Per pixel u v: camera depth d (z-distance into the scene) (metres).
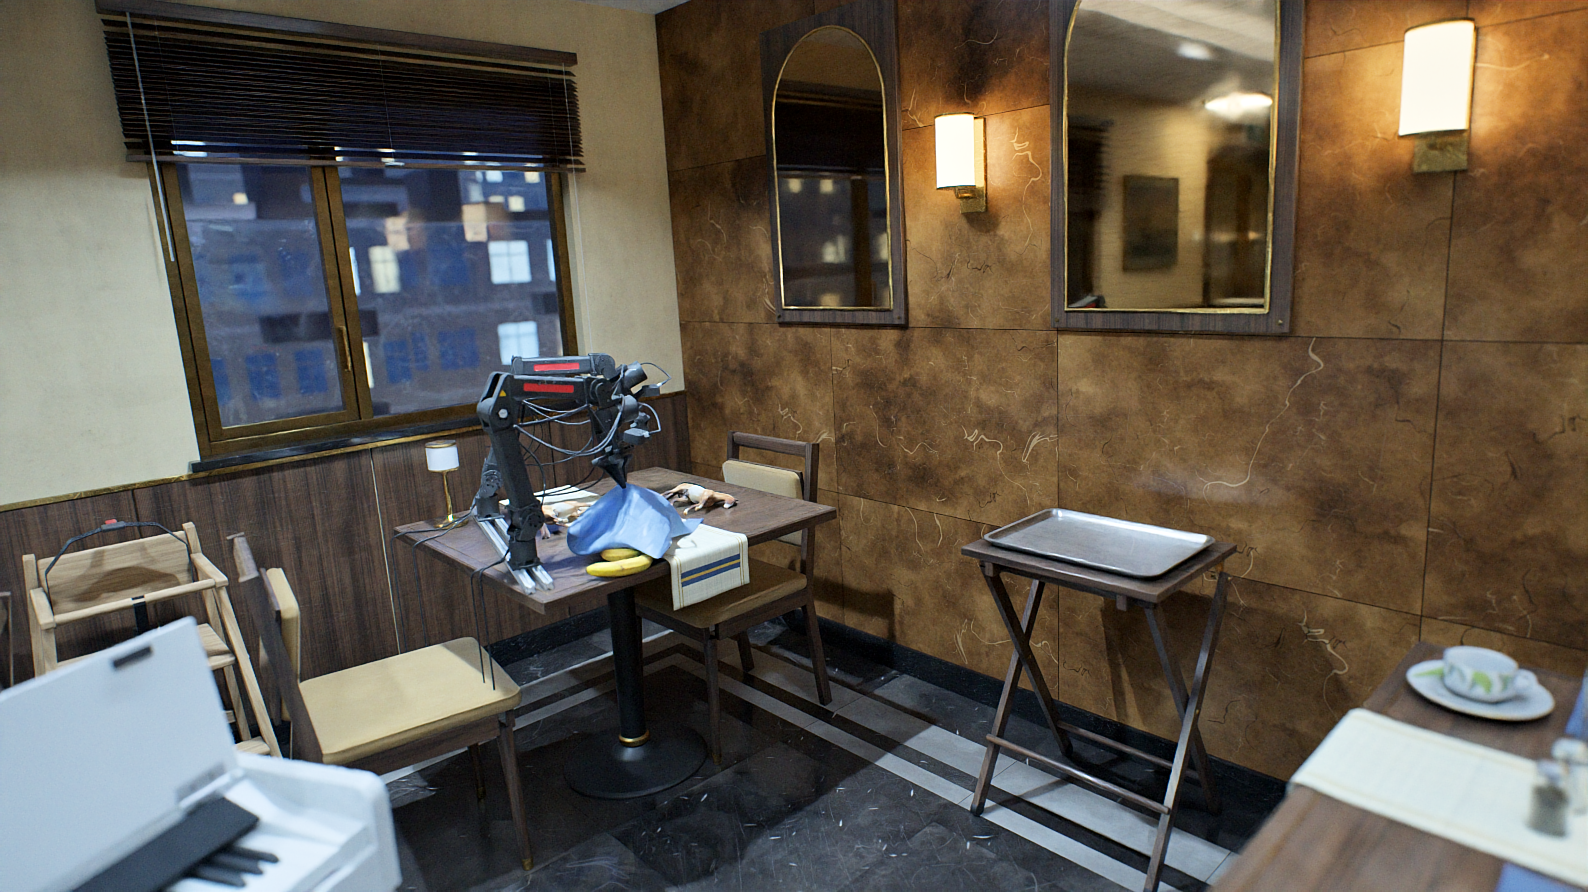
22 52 2.324
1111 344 2.410
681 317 3.792
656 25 3.588
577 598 2.007
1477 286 1.817
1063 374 2.529
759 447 2.995
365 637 3.041
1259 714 2.286
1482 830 1.056
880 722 2.847
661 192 3.687
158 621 2.646
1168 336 2.294
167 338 2.595
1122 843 2.216
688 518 2.524
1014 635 2.345
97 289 2.475
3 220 2.331
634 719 2.651
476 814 2.476
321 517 2.910
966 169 2.530
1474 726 1.277
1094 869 2.129
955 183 2.533
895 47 2.737
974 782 2.501
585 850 2.298
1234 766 2.342
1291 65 1.972
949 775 2.541
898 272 2.871
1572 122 1.673
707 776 2.599
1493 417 1.834
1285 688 2.228
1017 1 2.442
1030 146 2.486
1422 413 1.922
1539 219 1.731
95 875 1.086
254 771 1.283
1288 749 2.248
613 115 3.503
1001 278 2.624
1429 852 1.026
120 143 2.479
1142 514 2.427
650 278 3.691
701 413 3.802
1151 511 2.407
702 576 2.237
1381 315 1.947
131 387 2.548
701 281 3.652
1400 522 1.986
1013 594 2.782
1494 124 1.756
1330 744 1.244
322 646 2.950
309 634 2.919
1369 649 2.075
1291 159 2.003
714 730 2.638
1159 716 2.490
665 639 3.563
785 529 2.425
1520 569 1.844
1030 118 2.472
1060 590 2.655
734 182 3.405
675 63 3.541
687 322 3.767
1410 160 1.863
